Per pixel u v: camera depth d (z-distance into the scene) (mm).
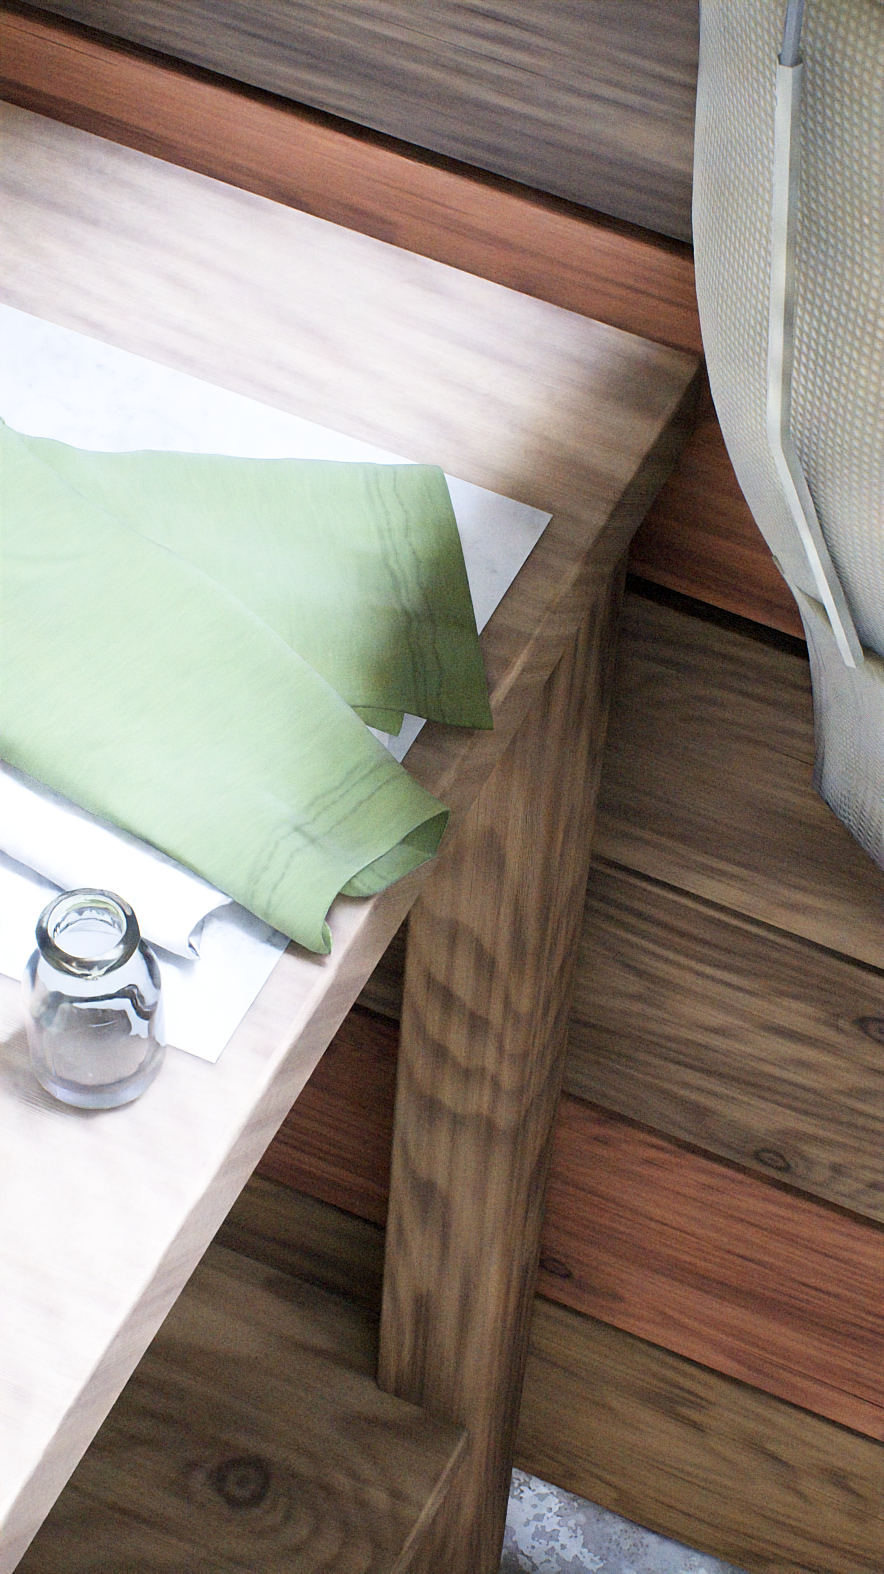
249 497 1167
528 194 1222
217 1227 1071
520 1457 1794
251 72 1230
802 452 921
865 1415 1640
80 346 1220
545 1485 1958
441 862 1392
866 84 813
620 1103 1553
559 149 1197
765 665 1326
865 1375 1618
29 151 1272
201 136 1261
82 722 1093
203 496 1163
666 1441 1727
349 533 1168
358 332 1231
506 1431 1736
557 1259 1657
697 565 1305
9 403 1204
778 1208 1557
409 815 1104
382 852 1099
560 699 1299
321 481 1175
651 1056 1520
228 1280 1717
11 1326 1015
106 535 1122
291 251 1250
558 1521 1946
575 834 1394
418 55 1194
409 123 1216
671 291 1219
